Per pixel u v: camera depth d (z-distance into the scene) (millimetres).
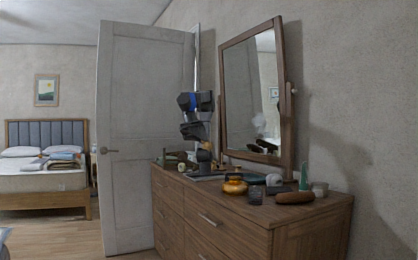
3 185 2310
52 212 2907
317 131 1132
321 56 1086
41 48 4122
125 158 2033
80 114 4557
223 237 963
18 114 3998
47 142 4224
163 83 2178
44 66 4178
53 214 2840
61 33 3745
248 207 853
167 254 1653
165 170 1579
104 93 1924
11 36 3498
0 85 3799
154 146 2158
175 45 2223
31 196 2442
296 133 1255
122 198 2030
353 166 956
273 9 1357
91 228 2545
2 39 3547
